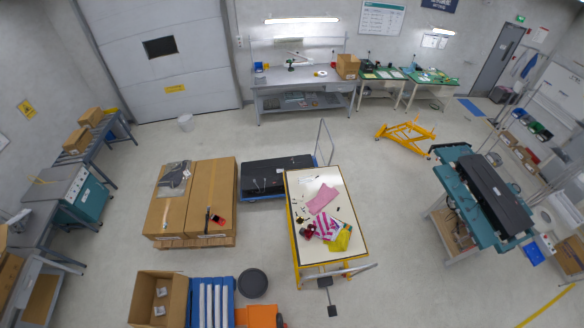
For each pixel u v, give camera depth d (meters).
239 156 3.145
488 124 3.753
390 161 3.027
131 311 1.311
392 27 3.160
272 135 3.451
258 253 2.166
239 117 3.822
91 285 1.762
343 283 1.926
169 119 3.886
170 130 3.651
